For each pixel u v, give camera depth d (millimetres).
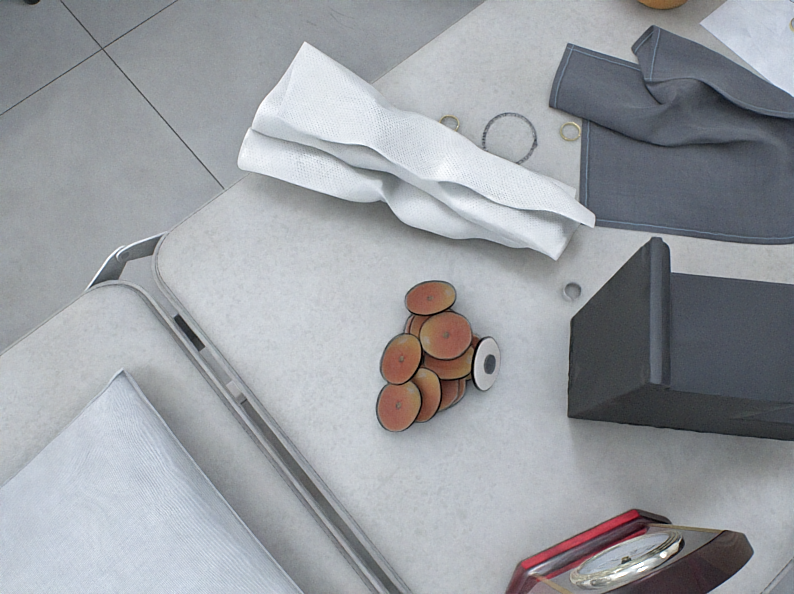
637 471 636
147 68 1520
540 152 742
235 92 1500
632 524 606
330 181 673
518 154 741
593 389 565
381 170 672
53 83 1507
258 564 561
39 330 692
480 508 627
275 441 1262
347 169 676
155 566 534
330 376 667
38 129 1471
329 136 655
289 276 698
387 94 773
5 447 645
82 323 688
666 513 625
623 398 502
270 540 622
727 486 633
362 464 643
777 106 739
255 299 693
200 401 666
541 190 648
